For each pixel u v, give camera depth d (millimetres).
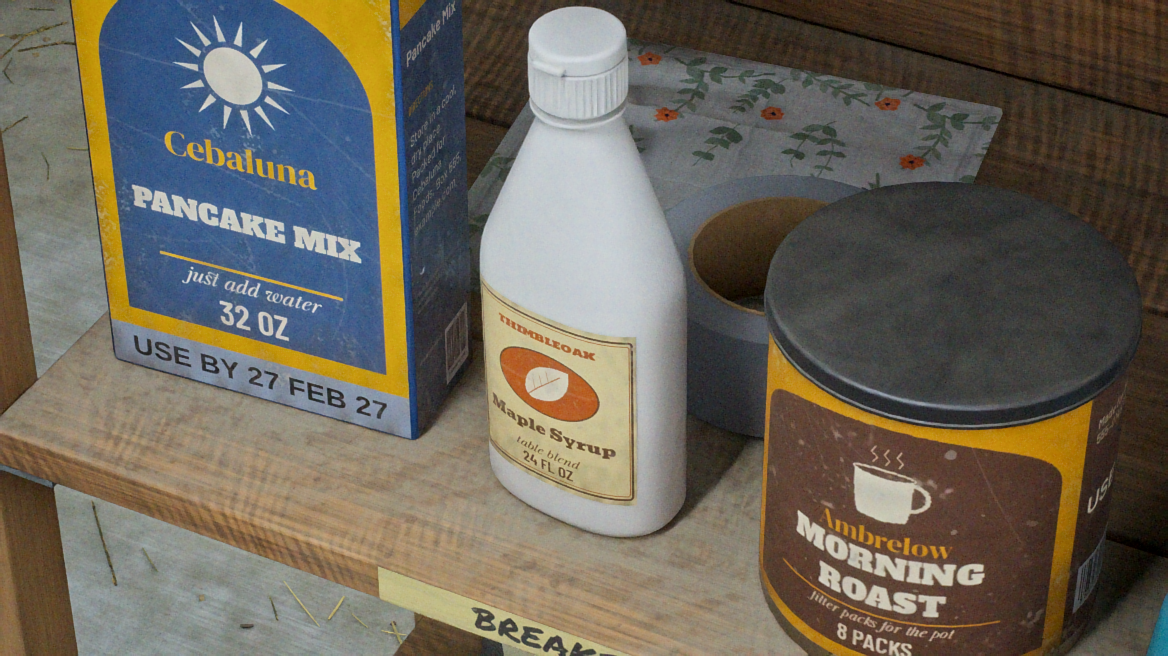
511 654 1485
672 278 1068
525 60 1390
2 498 1214
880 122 1348
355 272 1136
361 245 1127
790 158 1326
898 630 1051
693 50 1394
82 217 2884
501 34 1407
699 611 1104
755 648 1089
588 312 1066
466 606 1114
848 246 1053
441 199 1139
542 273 1068
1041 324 1019
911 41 1401
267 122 1109
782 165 1322
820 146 1333
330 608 2462
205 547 2520
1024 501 1016
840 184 1228
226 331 1183
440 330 1172
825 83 1372
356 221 1121
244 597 2472
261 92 1102
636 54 1392
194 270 1170
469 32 1408
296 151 1112
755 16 1418
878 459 1008
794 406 1028
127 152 1147
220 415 1192
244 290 1166
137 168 1150
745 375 1159
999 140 1338
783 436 1044
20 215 2887
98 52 1122
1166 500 1150
